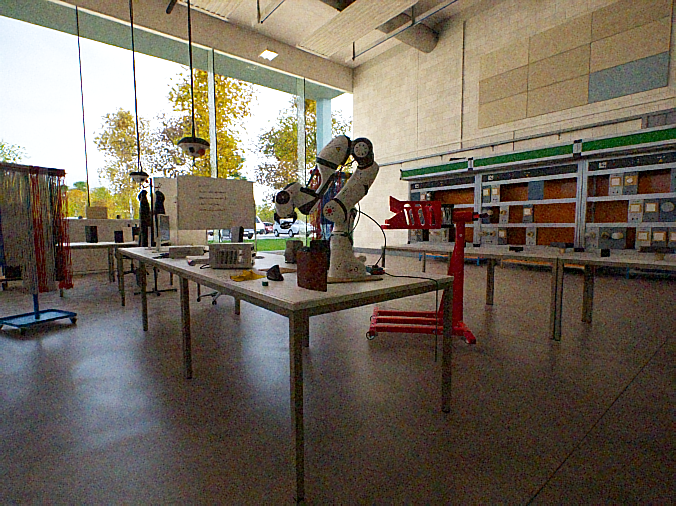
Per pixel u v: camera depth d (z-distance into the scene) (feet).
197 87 64.547
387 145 37.972
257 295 4.686
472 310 13.619
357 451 5.178
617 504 4.170
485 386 7.227
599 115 23.326
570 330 10.983
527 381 7.444
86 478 4.658
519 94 27.057
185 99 69.138
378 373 7.894
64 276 12.328
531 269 25.800
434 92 33.046
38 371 8.125
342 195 5.599
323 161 5.467
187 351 7.606
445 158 32.531
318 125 46.161
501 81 28.061
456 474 4.688
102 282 21.070
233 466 4.872
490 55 28.628
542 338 10.233
